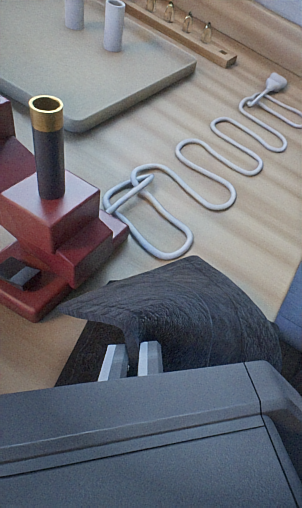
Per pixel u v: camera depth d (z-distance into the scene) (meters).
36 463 0.079
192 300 0.205
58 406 0.094
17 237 0.213
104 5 0.473
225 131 0.416
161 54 0.472
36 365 0.201
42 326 0.214
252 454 0.086
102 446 0.085
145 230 0.286
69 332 0.218
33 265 0.221
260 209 0.351
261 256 0.312
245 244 0.315
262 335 0.237
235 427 0.095
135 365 0.151
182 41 0.517
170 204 0.313
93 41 0.433
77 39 0.423
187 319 0.188
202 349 0.192
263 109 0.481
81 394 0.099
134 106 0.385
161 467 0.081
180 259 0.265
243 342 0.219
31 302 0.207
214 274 0.256
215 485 0.077
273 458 0.086
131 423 0.090
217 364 0.200
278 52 0.582
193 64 0.459
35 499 0.071
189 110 0.417
